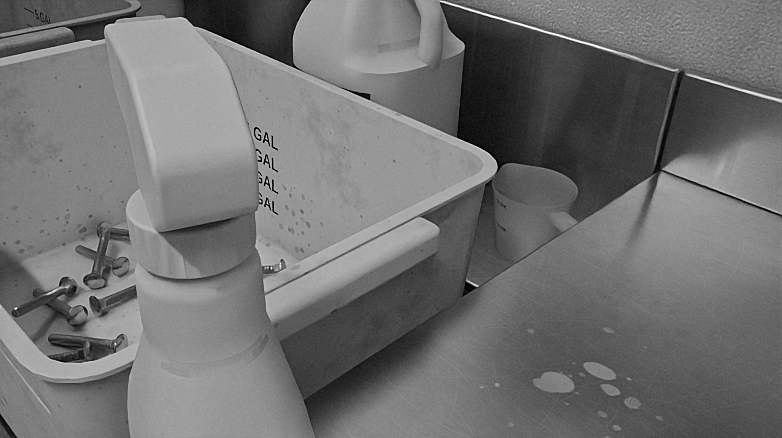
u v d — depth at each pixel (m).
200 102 0.184
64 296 0.753
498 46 0.789
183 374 0.227
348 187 0.709
